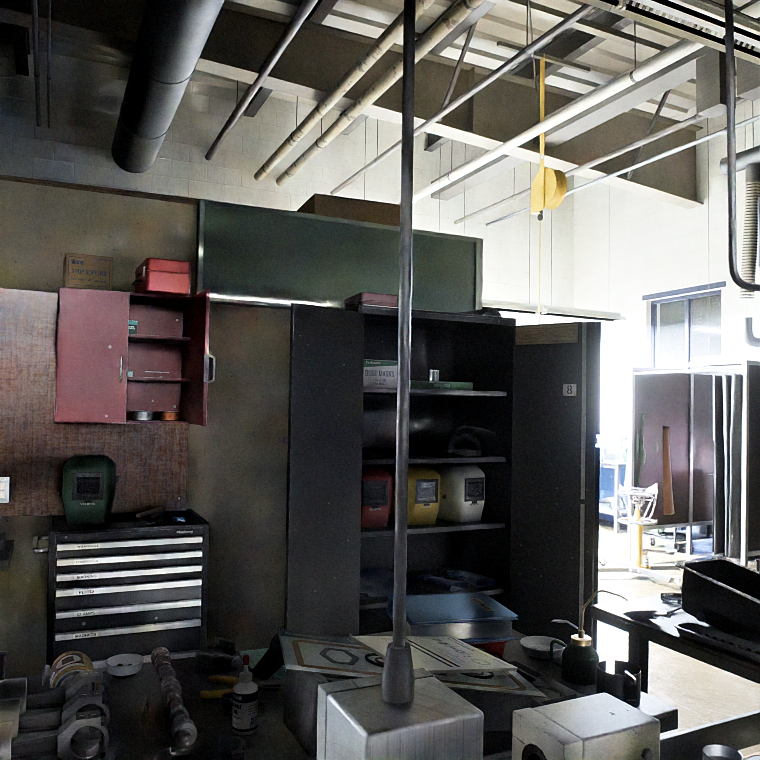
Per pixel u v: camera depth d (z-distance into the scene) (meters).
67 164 7.435
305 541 3.023
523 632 3.582
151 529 3.117
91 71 7.552
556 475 3.514
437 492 3.626
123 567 3.063
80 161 7.491
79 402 3.068
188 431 3.606
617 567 6.237
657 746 0.938
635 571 6.207
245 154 8.271
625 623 2.207
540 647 1.885
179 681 1.636
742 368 5.852
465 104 6.989
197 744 1.331
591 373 3.431
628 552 6.953
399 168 9.144
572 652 1.678
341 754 0.636
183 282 3.197
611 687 1.534
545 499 3.542
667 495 7.150
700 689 3.727
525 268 9.974
